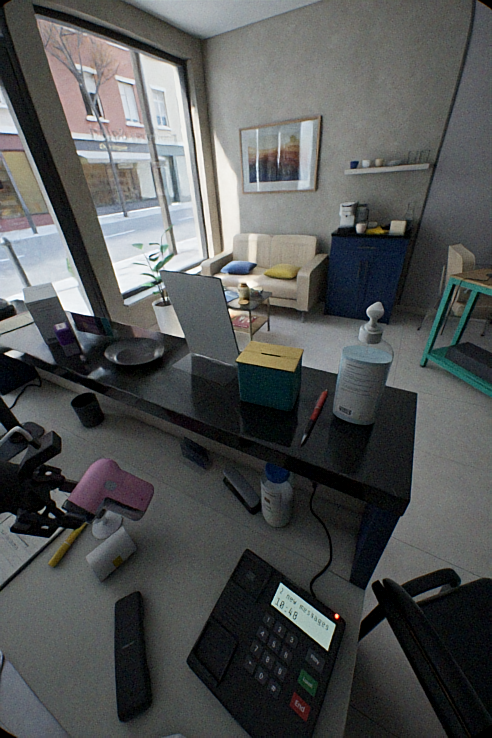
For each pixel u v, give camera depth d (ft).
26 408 3.441
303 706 1.318
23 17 5.546
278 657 1.446
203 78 9.934
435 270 9.609
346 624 1.641
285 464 1.434
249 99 9.645
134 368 2.104
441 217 8.829
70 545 2.076
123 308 9.178
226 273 11.400
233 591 1.666
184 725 1.378
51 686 1.511
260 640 1.501
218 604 1.637
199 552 1.998
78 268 7.675
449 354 7.119
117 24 7.128
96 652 1.609
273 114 9.535
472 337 8.944
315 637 1.470
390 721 2.882
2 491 1.362
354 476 1.262
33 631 1.703
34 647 1.644
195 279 1.625
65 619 1.739
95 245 7.877
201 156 10.757
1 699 3.142
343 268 9.648
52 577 1.928
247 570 1.725
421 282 9.989
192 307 1.821
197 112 10.036
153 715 1.409
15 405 3.497
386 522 1.342
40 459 1.434
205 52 9.575
